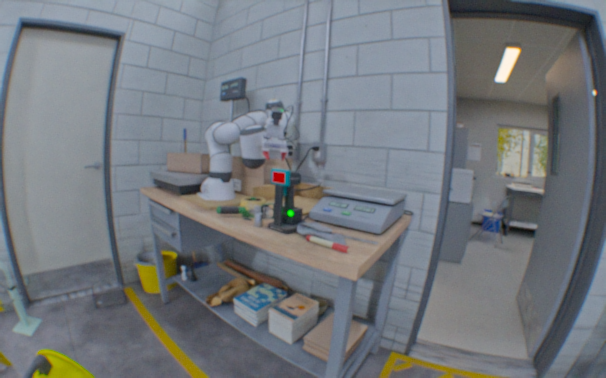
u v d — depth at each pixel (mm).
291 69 1520
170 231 1189
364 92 1264
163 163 1862
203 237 1305
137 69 1512
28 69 798
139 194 1705
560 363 648
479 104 4119
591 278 624
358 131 1303
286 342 1074
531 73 2330
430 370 1043
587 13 503
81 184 1333
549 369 684
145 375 825
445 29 982
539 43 1599
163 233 1306
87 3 979
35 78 870
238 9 1805
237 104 1829
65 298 1123
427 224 1131
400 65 1140
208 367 1014
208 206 1003
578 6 523
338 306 660
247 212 942
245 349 1212
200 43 1943
